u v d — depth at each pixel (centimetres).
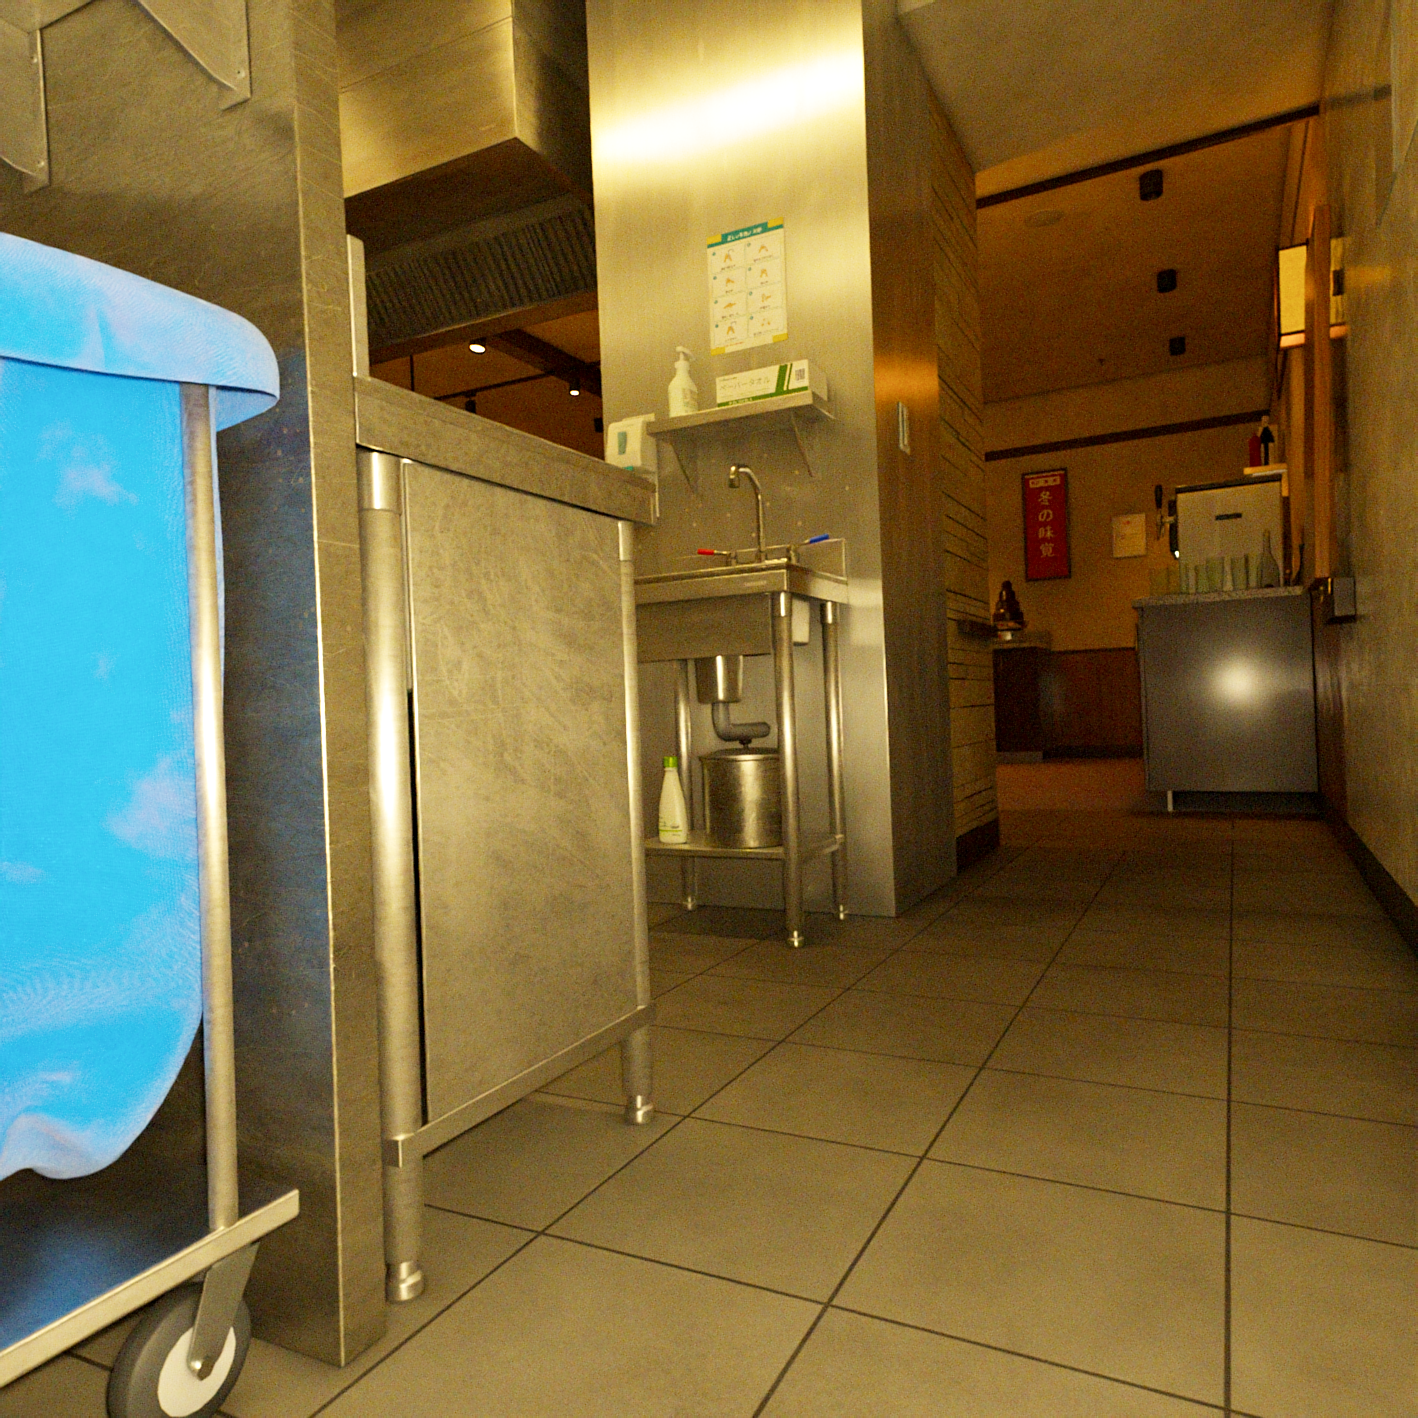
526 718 106.7
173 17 79.2
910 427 264.8
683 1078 140.3
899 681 248.3
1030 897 256.2
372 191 284.4
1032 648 752.5
